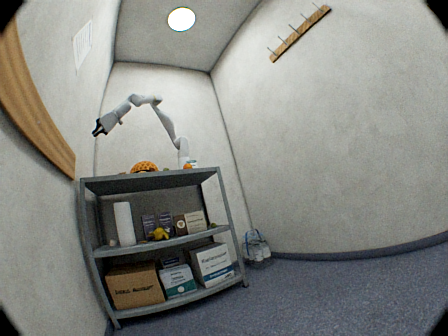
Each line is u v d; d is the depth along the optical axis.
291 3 0.754
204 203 1.342
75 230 0.484
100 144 1.049
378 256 0.518
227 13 1.150
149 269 0.697
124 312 0.486
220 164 1.609
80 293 0.313
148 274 0.669
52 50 0.189
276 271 0.983
